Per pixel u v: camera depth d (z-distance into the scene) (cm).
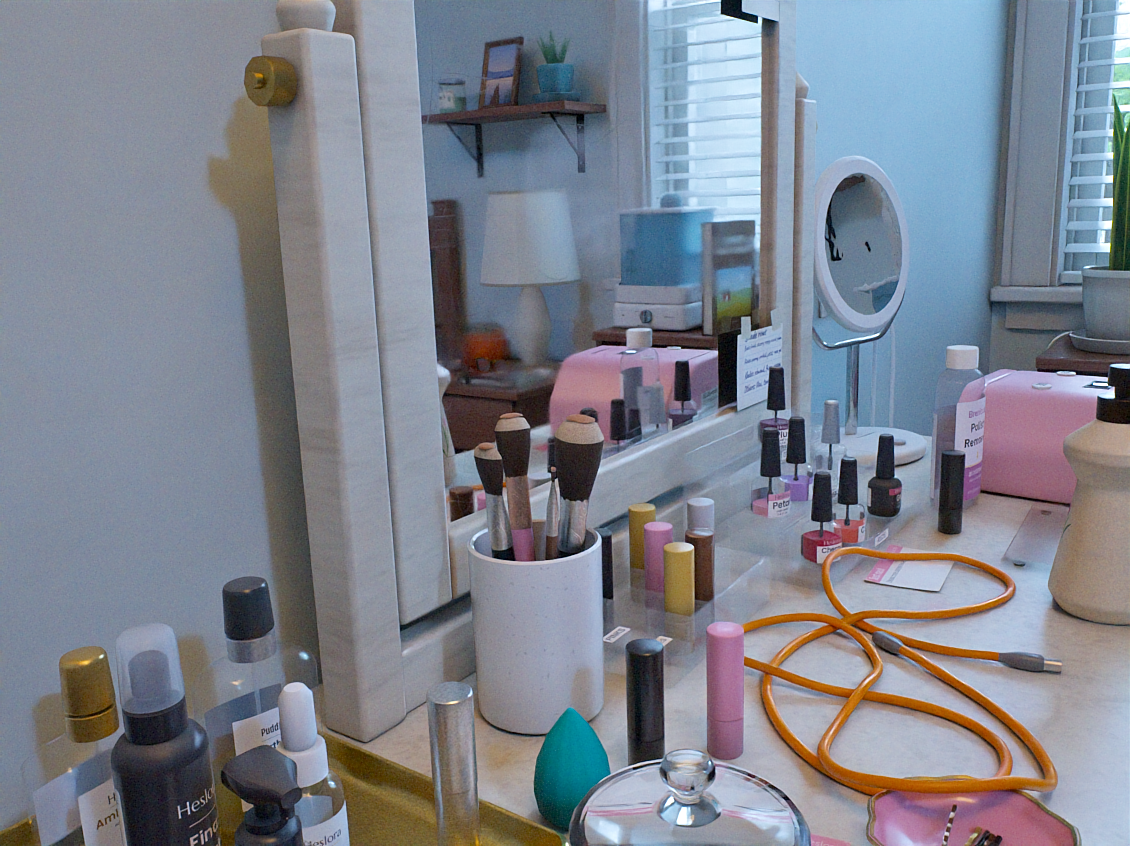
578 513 56.2
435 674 62.1
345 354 52.8
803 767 53.4
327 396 52.9
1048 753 53.9
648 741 52.1
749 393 94.7
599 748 48.7
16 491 49.3
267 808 35.1
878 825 45.5
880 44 140.2
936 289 174.4
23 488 49.6
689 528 74.6
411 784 50.8
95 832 43.3
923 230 164.9
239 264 58.5
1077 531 69.6
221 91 56.4
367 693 56.7
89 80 50.3
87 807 42.8
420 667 60.9
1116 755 53.5
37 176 48.7
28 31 47.6
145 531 55.3
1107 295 173.3
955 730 56.5
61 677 43.3
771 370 89.6
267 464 61.5
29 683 50.8
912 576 78.6
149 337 54.3
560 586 55.4
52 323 50.0
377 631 56.8
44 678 51.4
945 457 86.8
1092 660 64.1
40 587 50.8
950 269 180.3
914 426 171.8
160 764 37.7
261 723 47.9
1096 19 196.0
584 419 55.0
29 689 50.9
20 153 47.9
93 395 52.1
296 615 64.6
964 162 180.7
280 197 52.0
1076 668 63.1
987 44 185.4
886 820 46.6
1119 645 66.0
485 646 57.4
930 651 65.9
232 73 56.8
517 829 46.7
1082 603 69.1
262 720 47.9
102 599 53.6
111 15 50.8
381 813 50.0
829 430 89.9
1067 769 52.4
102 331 52.1
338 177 51.3
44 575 50.9
